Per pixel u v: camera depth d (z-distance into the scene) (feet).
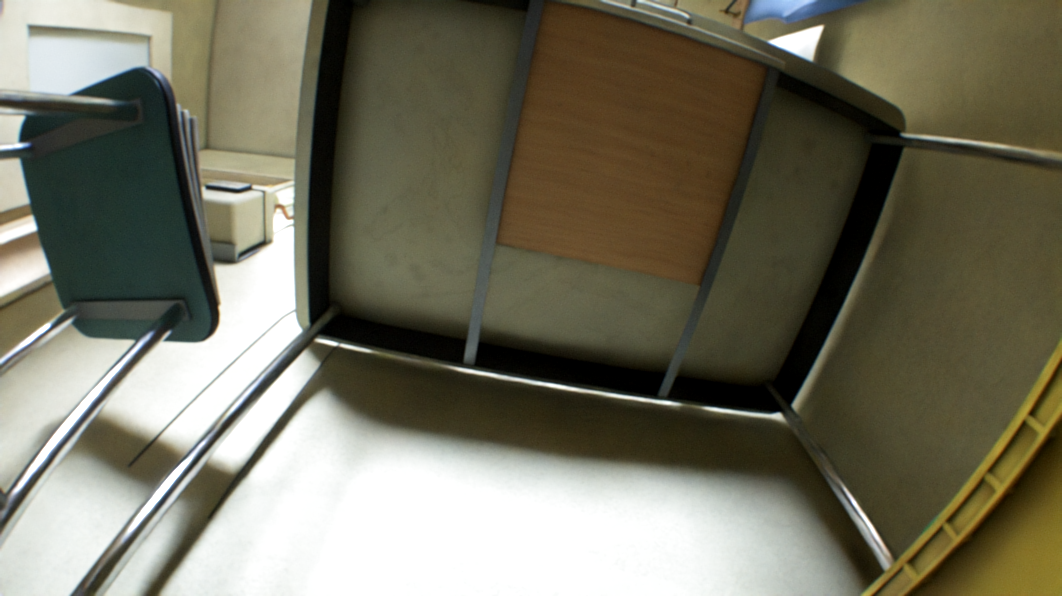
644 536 1.635
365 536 1.376
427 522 1.506
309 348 2.346
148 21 4.312
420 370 2.419
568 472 1.921
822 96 1.597
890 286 1.947
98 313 1.204
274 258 3.372
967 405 1.341
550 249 1.899
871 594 0.611
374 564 1.283
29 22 2.409
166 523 1.123
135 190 1.025
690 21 1.530
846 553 1.613
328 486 1.532
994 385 1.221
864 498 1.814
